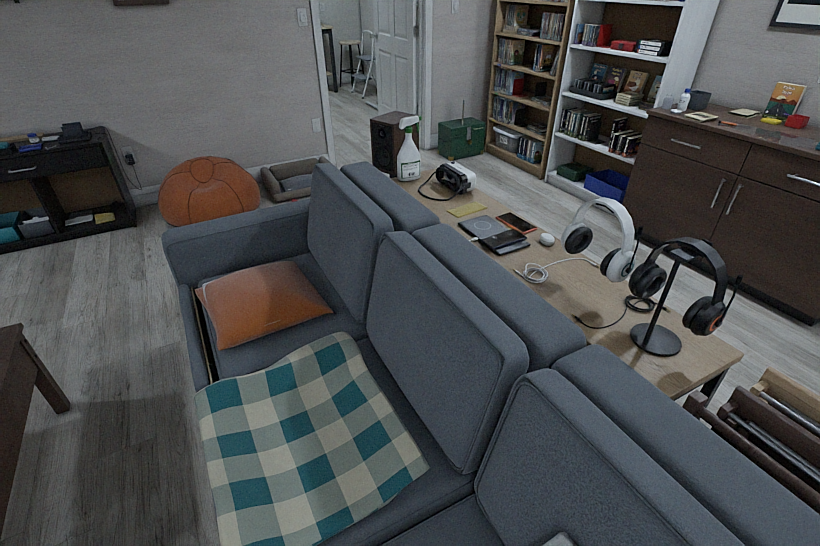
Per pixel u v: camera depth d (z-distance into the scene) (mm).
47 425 1779
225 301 1585
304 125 3721
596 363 939
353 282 1545
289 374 1317
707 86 2662
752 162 2168
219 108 3356
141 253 2854
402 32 4066
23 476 1600
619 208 1100
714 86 2629
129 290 2524
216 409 1209
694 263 2638
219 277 1870
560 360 959
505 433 919
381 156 2112
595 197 3270
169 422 1782
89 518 1473
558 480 794
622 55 2773
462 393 1033
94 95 2965
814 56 2195
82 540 1417
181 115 3262
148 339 2186
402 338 1256
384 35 4416
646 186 2710
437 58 3977
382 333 1359
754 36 2388
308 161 3789
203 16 3027
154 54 3005
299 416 1262
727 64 2537
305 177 3649
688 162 2443
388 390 1371
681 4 2394
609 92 3076
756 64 2415
